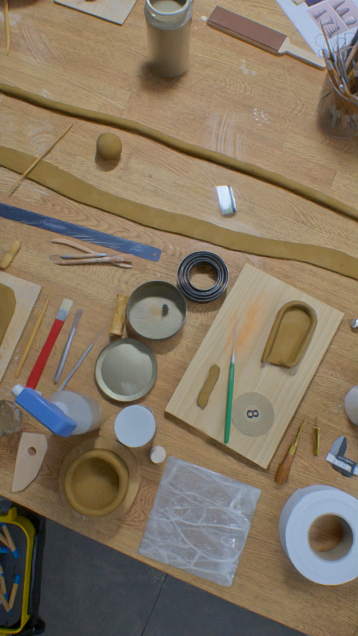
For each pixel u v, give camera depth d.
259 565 0.816
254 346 0.867
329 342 0.866
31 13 1.024
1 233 0.932
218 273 0.882
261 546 0.822
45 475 0.848
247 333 0.871
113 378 0.877
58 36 1.012
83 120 0.974
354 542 0.771
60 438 0.859
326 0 1.021
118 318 0.872
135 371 0.878
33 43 1.010
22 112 0.979
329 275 0.908
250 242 0.916
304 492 0.799
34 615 1.472
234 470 0.845
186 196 0.941
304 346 0.845
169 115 0.973
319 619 0.799
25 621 1.424
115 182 0.948
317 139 0.959
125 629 1.527
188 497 0.838
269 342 0.845
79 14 1.021
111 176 0.951
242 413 0.843
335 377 0.873
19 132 0.971
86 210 0.938
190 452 0.852
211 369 0.853
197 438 0.856
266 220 0.930
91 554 1.571
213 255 0.888
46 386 0.877
